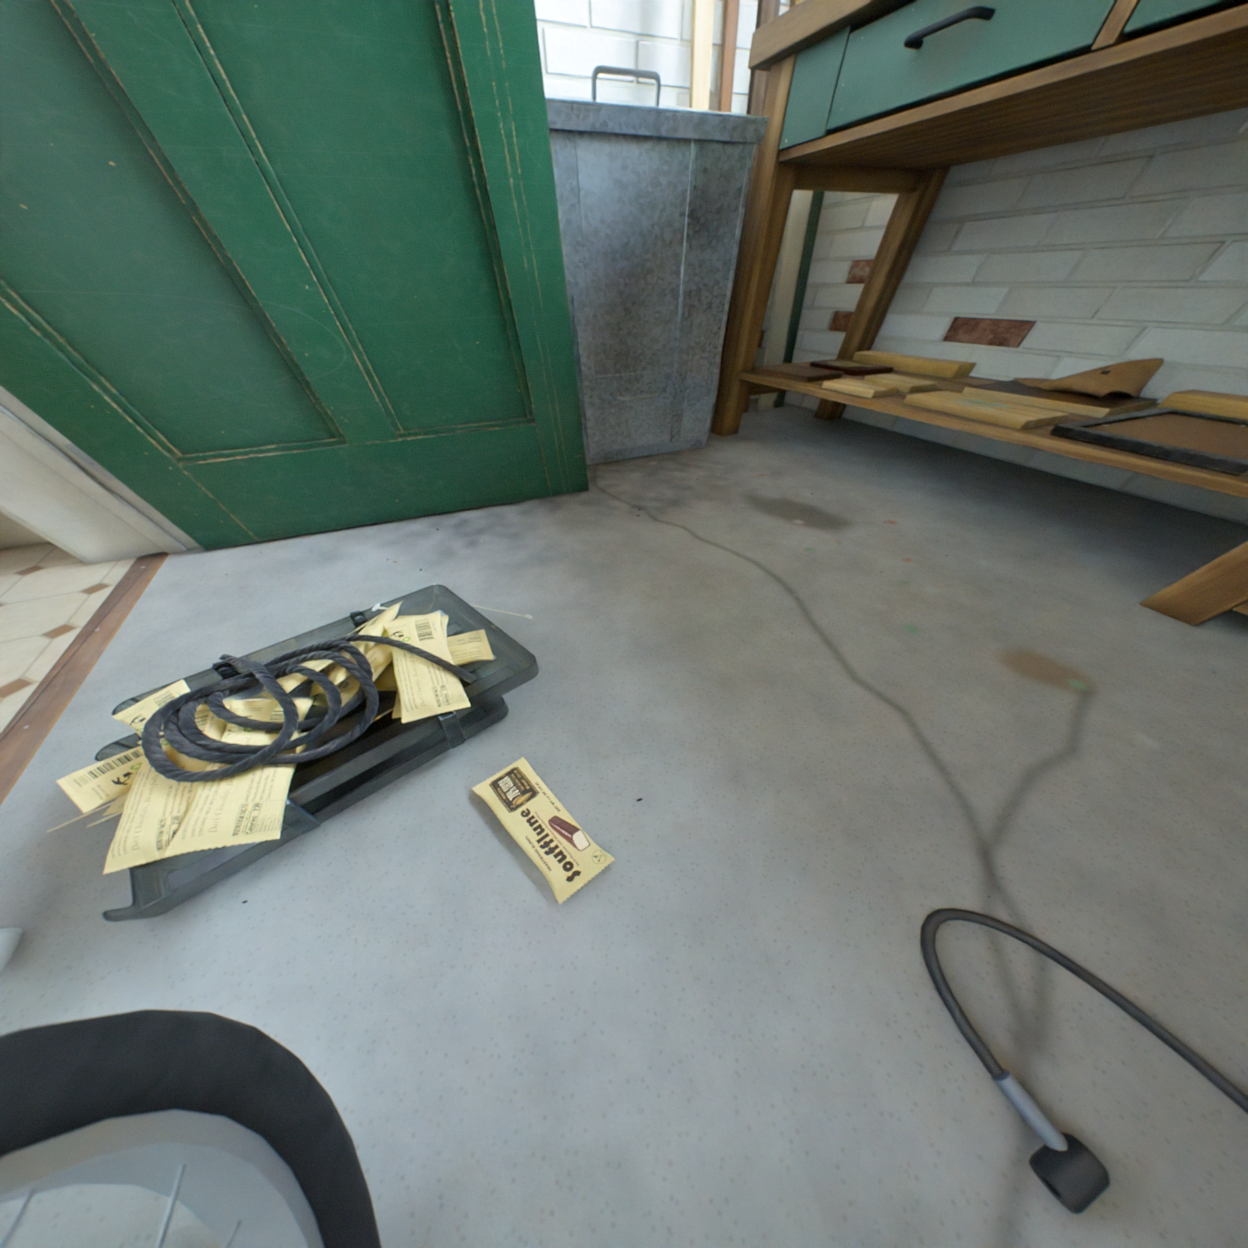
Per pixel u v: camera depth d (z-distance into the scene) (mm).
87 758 480
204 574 786
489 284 665
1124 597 669
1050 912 345
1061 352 978
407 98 500
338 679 398
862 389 931
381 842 401
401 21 459
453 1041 294
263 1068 202
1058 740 470
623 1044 291
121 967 331
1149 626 615
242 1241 187
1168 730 477
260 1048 205
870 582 717
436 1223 238
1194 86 553
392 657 451
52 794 447
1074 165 852
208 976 325
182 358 616
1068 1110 264
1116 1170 246
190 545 862
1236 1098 262
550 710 519
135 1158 160
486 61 491
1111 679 538
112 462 679
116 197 488
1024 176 914
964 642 597
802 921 344
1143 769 441
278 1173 195
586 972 322
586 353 955
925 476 1080
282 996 315
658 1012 304
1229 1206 236
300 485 805
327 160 517
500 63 495
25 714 530
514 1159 254
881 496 990
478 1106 271
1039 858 377
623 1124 264
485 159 551
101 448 660
